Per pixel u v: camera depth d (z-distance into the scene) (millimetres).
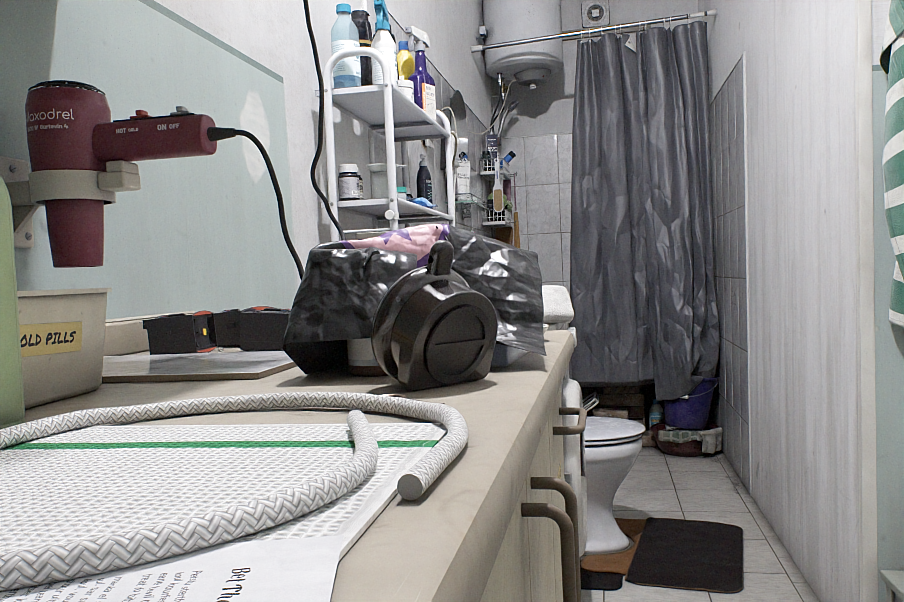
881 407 1764
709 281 3861
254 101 1471
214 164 1309
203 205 1268
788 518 2521
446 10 3424
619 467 2543
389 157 1698
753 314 3046
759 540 2656
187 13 1243
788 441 2498
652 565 2445
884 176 1692
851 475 1859
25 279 872
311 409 522
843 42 1857
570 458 1773
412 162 2654
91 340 655
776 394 2660
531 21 4131
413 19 2793
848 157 1838
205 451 391
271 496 264
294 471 341
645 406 4704
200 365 780
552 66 4260
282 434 427
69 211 809
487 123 4552
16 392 468
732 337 3522
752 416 3107
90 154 810
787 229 2458
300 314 661
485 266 766
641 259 3953
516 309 746
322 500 279
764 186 2796
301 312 662
